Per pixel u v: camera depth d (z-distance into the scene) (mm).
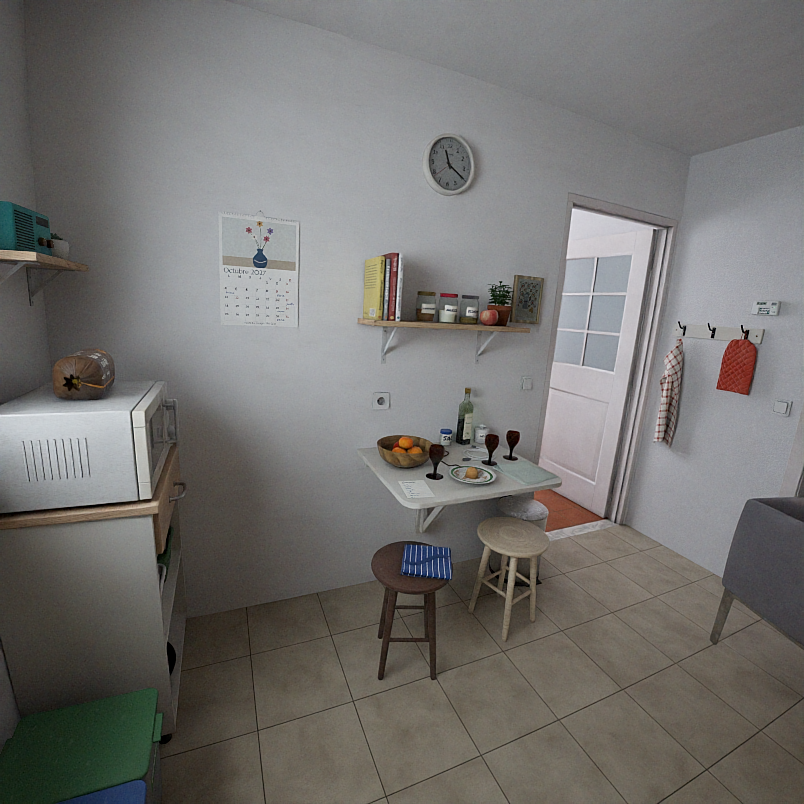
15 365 1147
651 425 2702
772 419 2065
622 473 2836
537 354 2242
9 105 1101
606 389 2900
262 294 1618
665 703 1498
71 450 973
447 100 1740
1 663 989
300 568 1957
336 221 1673
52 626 1034
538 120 1933
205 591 1796
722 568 2302
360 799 1145
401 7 1360
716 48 1421
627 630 1873
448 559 1587
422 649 1712
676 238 2483
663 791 1192
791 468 1982
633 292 2678
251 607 1888
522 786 1201
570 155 2047
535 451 2395
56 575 1013
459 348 2037
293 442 1808
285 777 1189
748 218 2128
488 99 1812
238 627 1763
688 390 2469
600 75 1668
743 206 2146
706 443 2378
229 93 1427
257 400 1707
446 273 1920
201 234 1493
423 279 1881
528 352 2214
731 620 1956
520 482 1652
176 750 1238
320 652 1664
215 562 1786
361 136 1637
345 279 1741
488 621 1895
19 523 950
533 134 1939
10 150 1115
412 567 1523
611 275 2839
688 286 2445
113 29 1256
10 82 1100
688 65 1539
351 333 1803
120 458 1021
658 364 2643
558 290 2203
